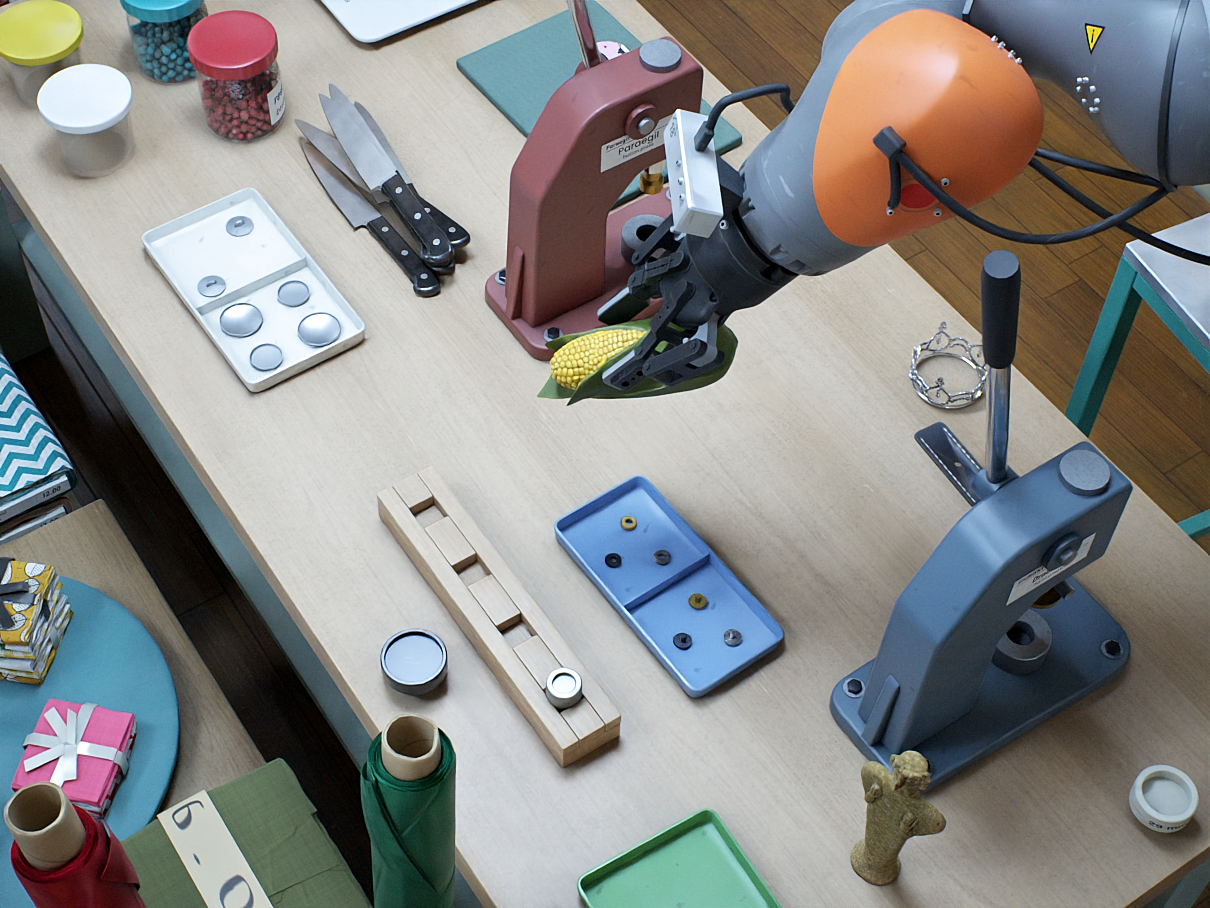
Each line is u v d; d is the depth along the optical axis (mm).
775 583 1489
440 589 1456
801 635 1459
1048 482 1253
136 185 1746
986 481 1276
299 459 1554
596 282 1632
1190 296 1759
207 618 2501
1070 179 3059
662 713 1414
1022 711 1402
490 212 1736
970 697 1375
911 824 1253
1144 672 1446
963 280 2914
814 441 1578
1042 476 1256
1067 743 1406
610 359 1358
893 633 1300
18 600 1784
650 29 1901
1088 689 1419
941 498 1544
